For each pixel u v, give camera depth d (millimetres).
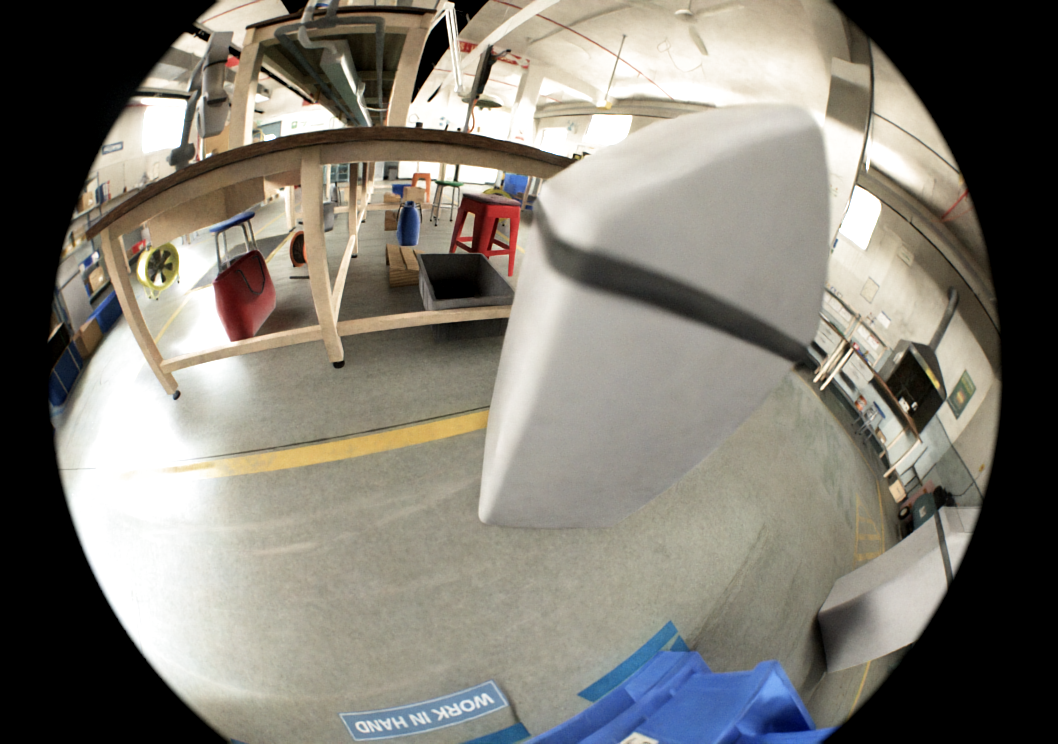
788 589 424
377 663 254
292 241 1058
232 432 484
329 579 357
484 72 401
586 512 507
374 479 576
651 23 1092
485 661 321
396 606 370
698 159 119
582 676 309
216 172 220
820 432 1275
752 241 150
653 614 433
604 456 345
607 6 1015
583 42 2034
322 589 333
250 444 492
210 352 470
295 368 744
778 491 785
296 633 225
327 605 311
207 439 420
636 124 4100
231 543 285
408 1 779
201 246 1369
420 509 557
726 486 780
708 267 170
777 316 193
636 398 267
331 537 431
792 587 426
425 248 1815
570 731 183
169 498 222
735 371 243
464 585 448
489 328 1100
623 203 146
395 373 859
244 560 278
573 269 174
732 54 955
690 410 285
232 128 175
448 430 749
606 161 207
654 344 221
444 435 733
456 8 532
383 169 6026
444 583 440
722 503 719
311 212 458
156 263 536
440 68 3649
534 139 7297
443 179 2273
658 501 703
